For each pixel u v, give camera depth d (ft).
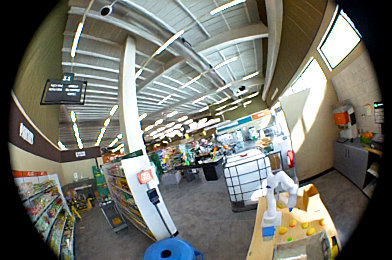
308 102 4.859
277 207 2.445
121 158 7.958
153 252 1.873
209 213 6.931
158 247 2.163
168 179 14.360
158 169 26.249
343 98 2.313
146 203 4.501
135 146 7.942
